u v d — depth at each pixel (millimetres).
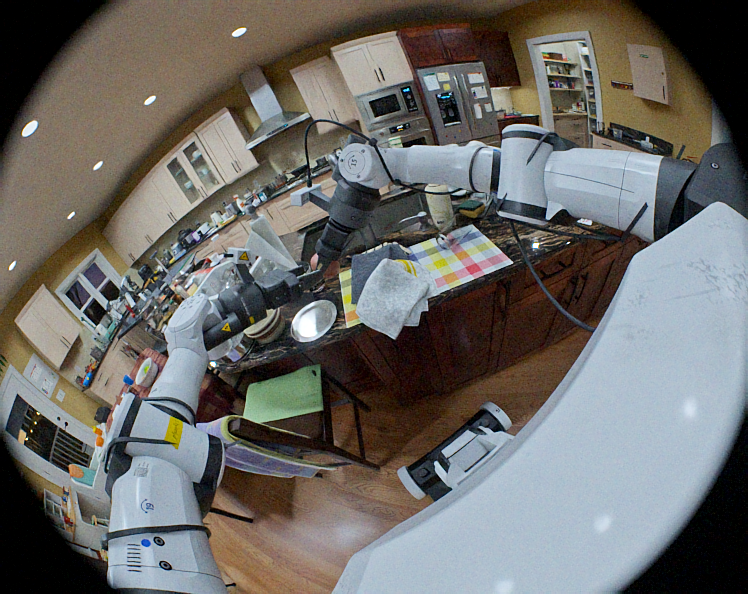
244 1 542
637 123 844
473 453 463
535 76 1754
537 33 1145
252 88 1968
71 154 600
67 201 1000
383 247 738
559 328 959
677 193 59
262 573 590
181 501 94
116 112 761
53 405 810
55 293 1319
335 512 906
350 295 743
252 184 3057
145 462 104
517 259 596
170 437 145
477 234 738
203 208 3090
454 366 964
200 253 2991
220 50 1033
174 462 133
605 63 706
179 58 779
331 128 2513
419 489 782
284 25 1111
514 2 892
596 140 1320
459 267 660
